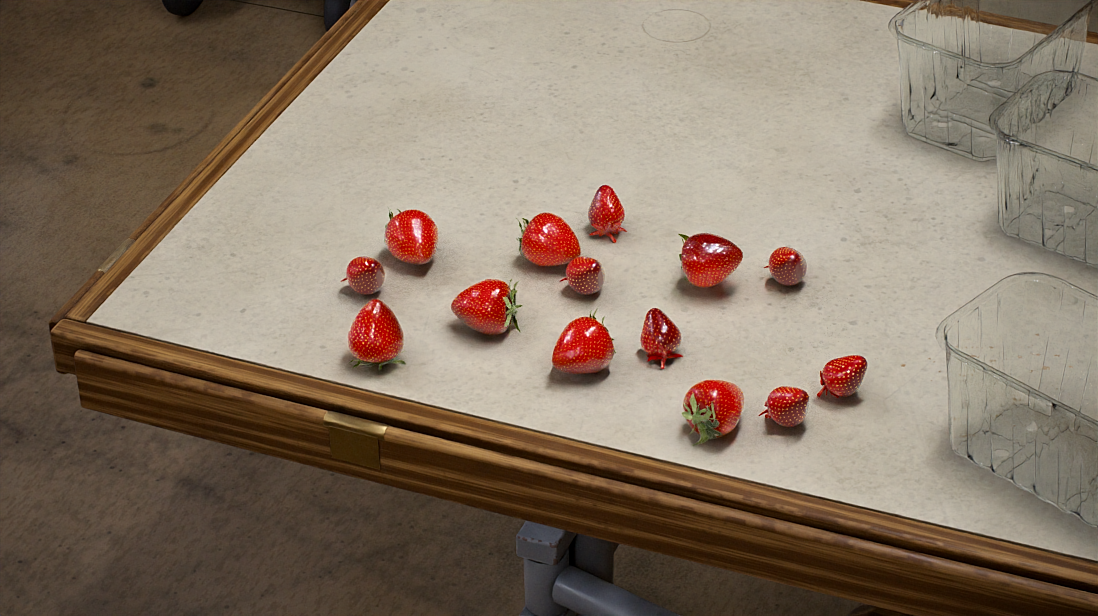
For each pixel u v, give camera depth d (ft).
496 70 7.846
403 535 9.940
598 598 7.900
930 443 6.350
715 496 6.228
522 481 6.380
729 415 6.310
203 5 13.360
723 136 7.513
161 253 7.099
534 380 6.596
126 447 10.413
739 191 7.277
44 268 11.456
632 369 6.624
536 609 8.059
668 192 7.282
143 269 7.039
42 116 12.511
